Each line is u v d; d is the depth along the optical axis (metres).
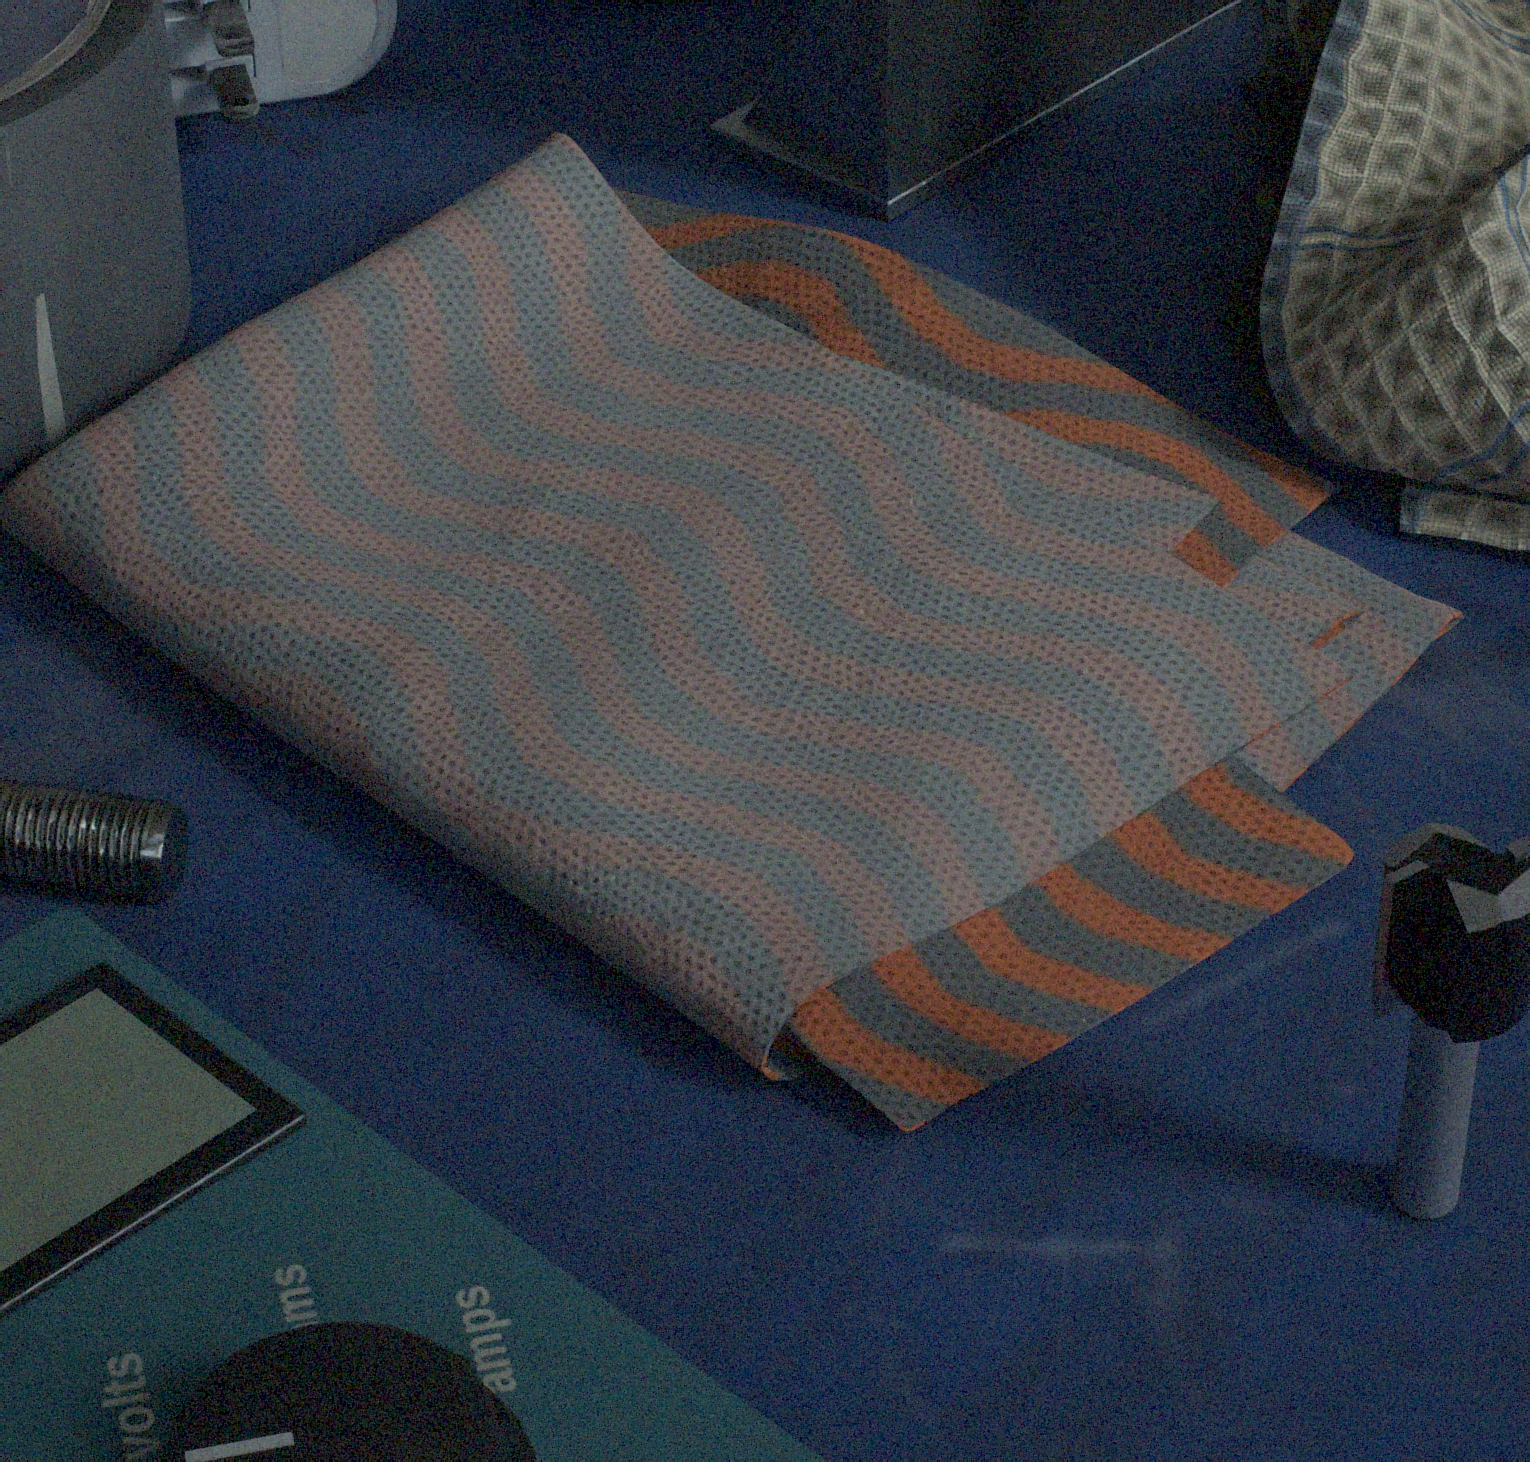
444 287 0.615
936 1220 0.477
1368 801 0.538
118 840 0.518
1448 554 0.583
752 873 0.508
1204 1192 0.480
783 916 0.502
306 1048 0.502
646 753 0.529
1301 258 0.602
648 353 0.611
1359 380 0.581
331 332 0.602
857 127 0.659
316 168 0.676
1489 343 0.571
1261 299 0.599
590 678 0.544
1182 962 0.511
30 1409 0.399
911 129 0.653
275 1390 0.387
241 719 0.556
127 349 0.613
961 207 0.663
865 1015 0.495
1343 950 0.514
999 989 0.504
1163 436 0.598
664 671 0.548
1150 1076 0.496
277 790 0.543
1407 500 0.584
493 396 0.602
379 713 0.532
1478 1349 0.458
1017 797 0.528
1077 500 0.583
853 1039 0.492
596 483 0.585
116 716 0.557
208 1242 0.418
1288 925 0.518
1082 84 0.686
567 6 0.722
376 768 0.529
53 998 0.446
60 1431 0.397
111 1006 0.445
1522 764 0.544
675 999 0.498
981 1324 0.463
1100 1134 0.488
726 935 0.498
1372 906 0.521
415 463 0.588
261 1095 0.433
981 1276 0.469
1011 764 0.533
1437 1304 0.464
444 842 0.523
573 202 0.632
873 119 0.656
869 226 0.658
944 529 0.575
